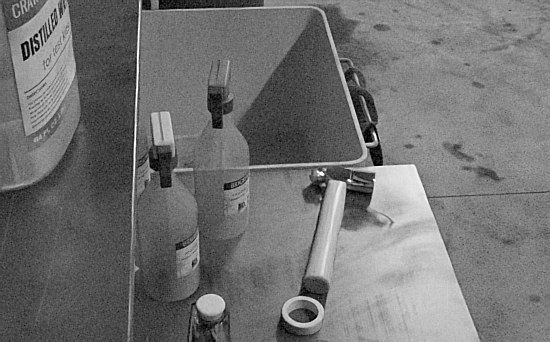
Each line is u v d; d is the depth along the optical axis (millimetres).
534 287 2491
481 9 3792
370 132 1664
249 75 2000
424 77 3350
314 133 1978
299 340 1130
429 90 3280
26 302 486
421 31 3628
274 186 1372
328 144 1818
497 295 2463
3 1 482
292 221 1309
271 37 1953
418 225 1309
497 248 2614
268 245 1267
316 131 1954
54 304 486
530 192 2827
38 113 536
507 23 3700
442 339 1137
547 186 2850
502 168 2919
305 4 3788
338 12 3739
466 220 2709
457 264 2556
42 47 523
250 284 1205
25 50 507
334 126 1758
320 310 1149
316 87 1956
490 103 3222
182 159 2001
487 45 3552
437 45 3542
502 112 3178
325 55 1853
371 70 3380
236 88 2015
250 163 1996
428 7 3794
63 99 568
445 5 3813
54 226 536
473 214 2732
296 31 1951
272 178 1388
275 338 1131
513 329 2366
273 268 1231
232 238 1277
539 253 2602
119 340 467
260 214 1320
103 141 604
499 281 2506
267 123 2075
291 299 1163
